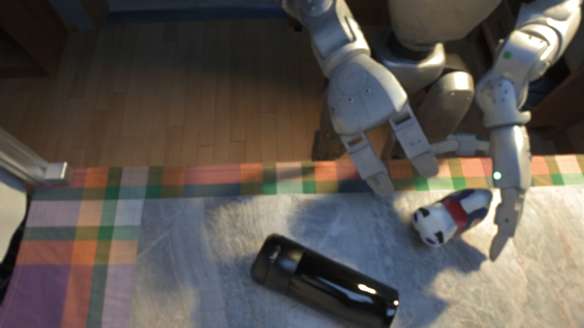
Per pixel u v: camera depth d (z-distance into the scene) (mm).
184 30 1700
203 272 494
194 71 1601
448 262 510
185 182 549
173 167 559
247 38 1691
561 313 484
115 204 531
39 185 534
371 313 418
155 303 475
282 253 440
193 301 478
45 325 457
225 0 1790
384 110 389
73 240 506
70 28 1656
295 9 481
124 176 550
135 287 482
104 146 1432
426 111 810
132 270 492
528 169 422
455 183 563
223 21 1731
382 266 505
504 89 413
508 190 418
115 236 511
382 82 392
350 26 418
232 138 1466
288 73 1614
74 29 1664
